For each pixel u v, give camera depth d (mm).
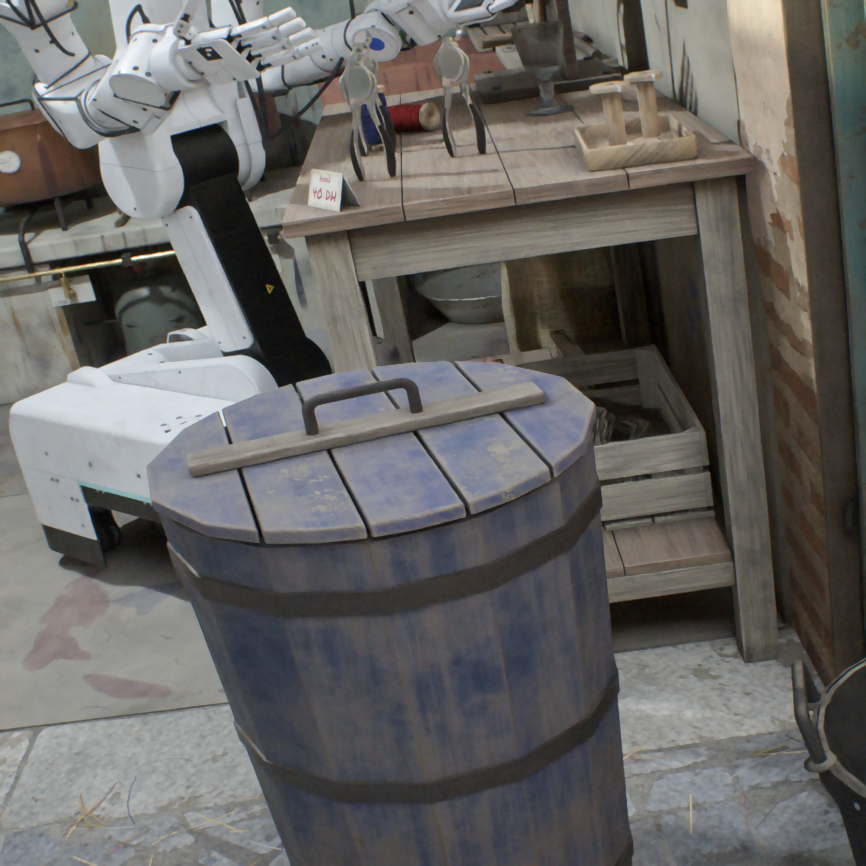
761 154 1650
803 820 1627
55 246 3453
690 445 1961
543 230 1696
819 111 1465
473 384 1464
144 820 1824
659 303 2801
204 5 2127
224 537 1208
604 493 1989
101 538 2651
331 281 1708
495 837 1352
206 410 2266
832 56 1424
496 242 1701
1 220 3854
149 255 3454
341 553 1185
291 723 1313
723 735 1818
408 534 1181
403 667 1238
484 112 2255
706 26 1801
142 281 3634
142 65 1752
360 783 1314
